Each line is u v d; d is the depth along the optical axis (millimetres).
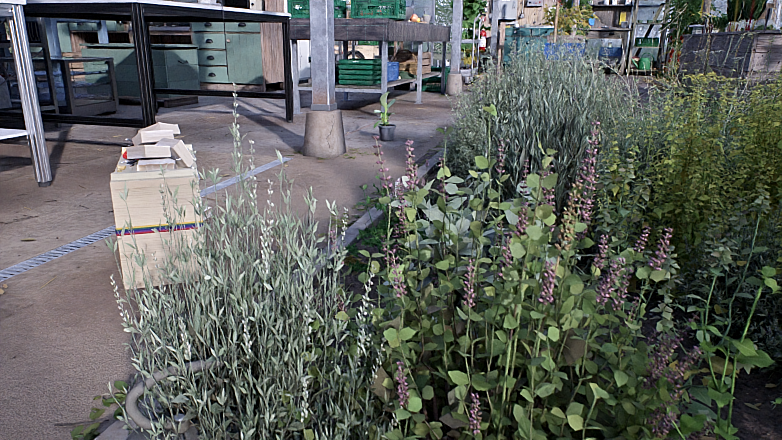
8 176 2691
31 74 2387
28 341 1240
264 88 6941
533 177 507
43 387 1078
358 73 4895
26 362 1160
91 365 1152
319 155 3200
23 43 2350
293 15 4817
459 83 6804
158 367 663
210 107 5441
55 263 1668
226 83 7066
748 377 1131
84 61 4496
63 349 1210
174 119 4620
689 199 1331
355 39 4665
